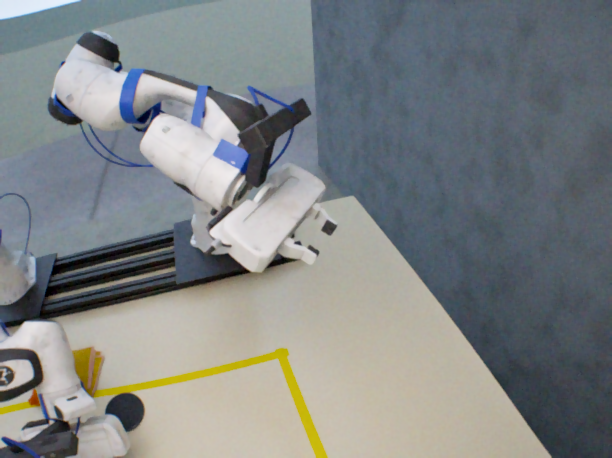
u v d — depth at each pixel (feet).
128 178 11.575
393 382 2.367
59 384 1.646
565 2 2.565
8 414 2.111
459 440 1.948
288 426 2.157
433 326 2.724
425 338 2.641
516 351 4.460
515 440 1.868
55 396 1.608
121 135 15.175
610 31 2.311
